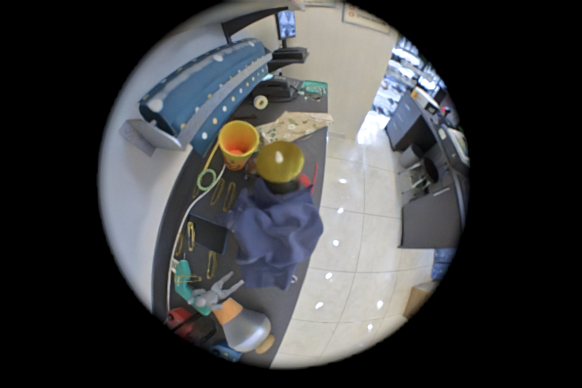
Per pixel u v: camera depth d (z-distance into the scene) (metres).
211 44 0.211
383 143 1.376
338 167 1.292
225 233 0.256
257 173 0.288
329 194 1.181
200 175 0.324
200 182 0.327
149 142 0.173
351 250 0.931
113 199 0.094
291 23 0.371
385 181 1.156
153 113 0.112
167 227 0.240
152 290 0.135
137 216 0.157
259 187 0.263
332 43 0.523
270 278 0.213
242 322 0.118
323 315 0.683
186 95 0.149
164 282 0.187
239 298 0.194
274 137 0.365
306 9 0.308
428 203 0.586
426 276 0.551
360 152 1.346
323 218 1.093
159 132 0.125
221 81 0.218
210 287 0.205
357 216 1.054
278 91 0.445
